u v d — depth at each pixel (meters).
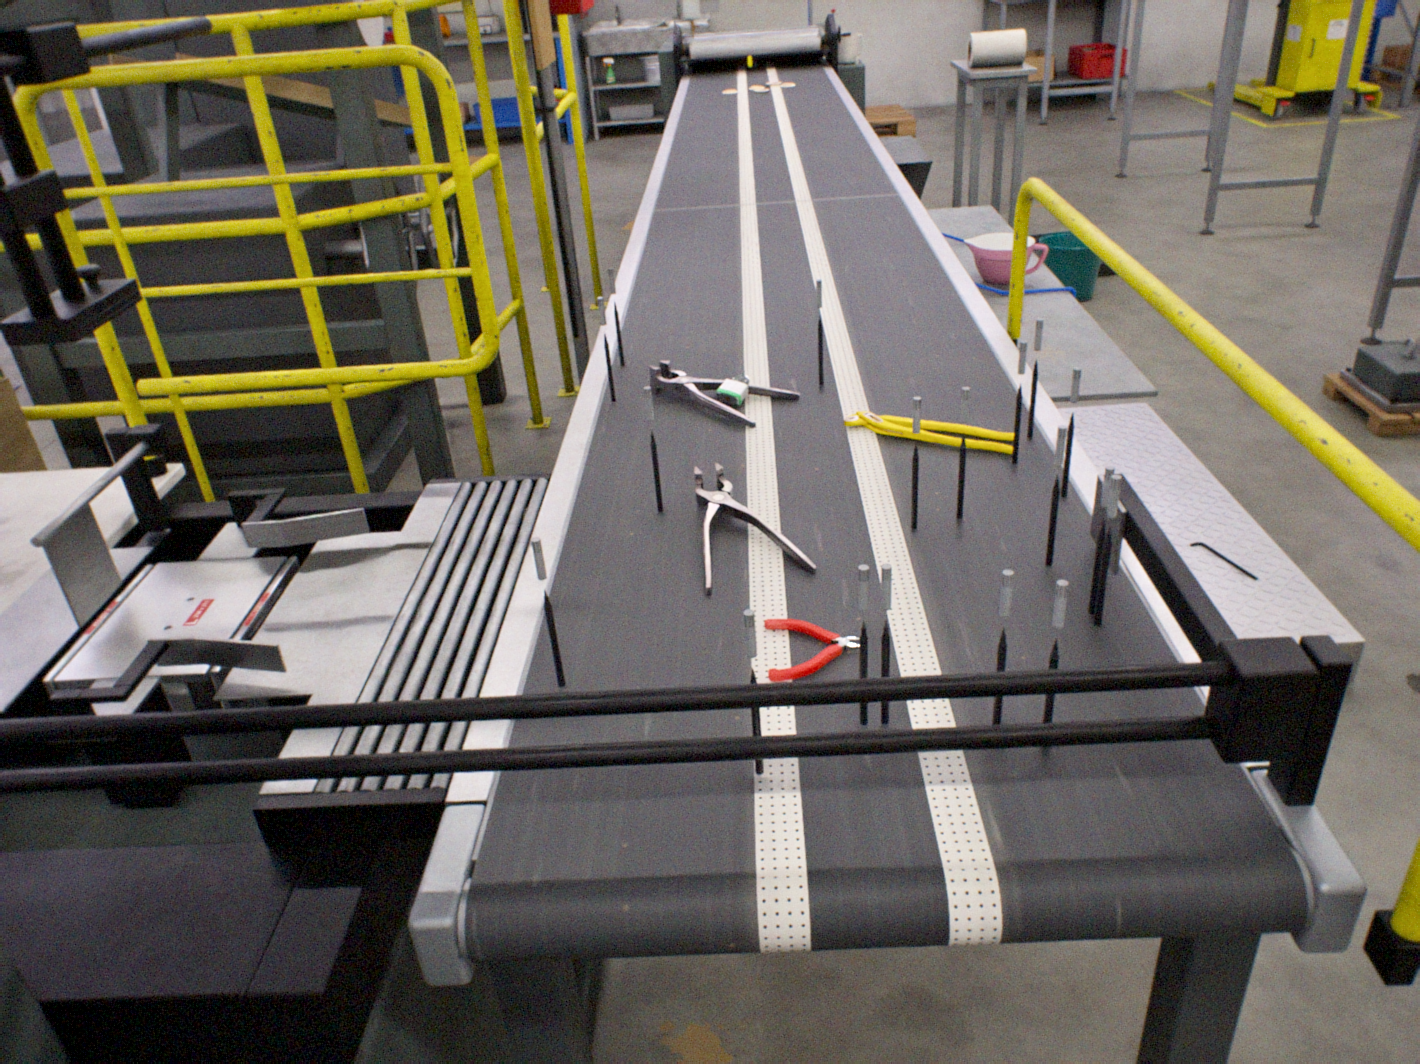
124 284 1.138
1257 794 0.895
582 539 1.348
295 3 4.710
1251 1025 1.730
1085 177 6.950
